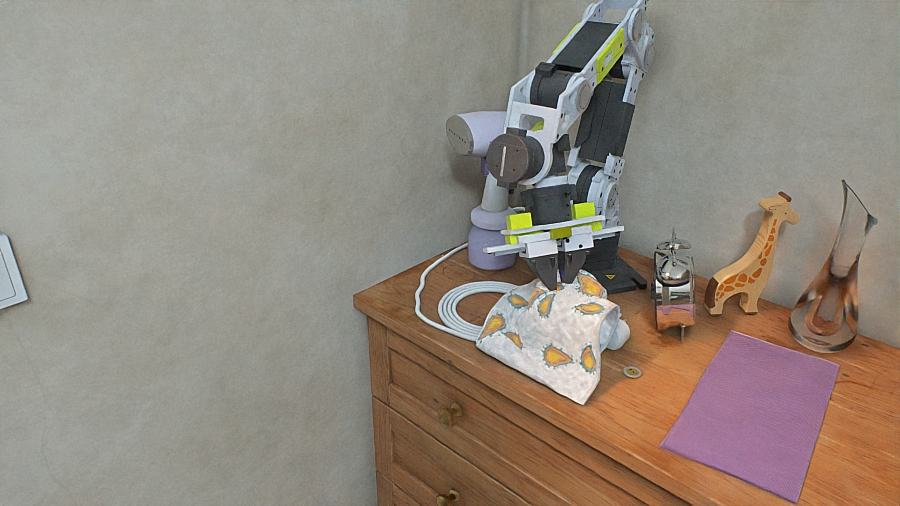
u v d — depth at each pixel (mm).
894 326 987
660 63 1099
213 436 1029
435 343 968
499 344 911
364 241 1132
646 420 826
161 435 957
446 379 1005
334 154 1021
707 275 1170
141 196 819
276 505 1188
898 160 913
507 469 975
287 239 1009
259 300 1007
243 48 854
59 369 815
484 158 1089
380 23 1004
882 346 977
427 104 1135
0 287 724
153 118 798
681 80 1085
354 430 1282
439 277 1136
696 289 1115
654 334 994
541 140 856
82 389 845
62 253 772
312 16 913
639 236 1239
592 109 1064
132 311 861
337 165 1033
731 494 723
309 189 1008
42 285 767
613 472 827
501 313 961
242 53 855
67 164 744
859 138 937
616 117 1044
